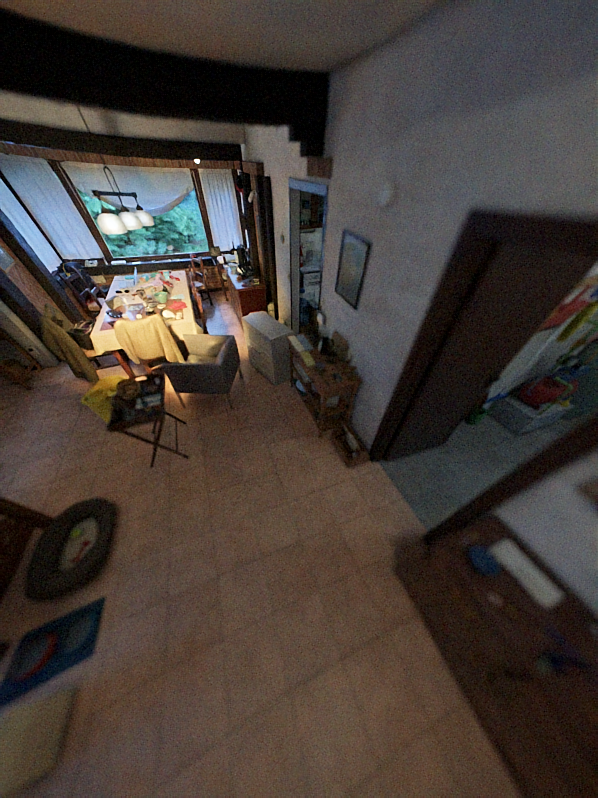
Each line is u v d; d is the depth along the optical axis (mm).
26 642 1703
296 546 2024
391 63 1352
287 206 2947
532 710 1069
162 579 1885
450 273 1250
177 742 1417
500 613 1103
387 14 1144
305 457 2628
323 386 2251
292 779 1342
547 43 879
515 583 1175
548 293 1486
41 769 1352
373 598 1790
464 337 1527
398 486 2387
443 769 1370
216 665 1581
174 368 2675
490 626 1120
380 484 2402
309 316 4239
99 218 2866
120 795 1346
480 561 1224
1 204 3846
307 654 1603
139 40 1415
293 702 1482
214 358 3150
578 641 1063
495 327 1554
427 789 1337
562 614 1113
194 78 1608
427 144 1244
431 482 2415
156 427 2948
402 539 2057
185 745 1410
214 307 5376
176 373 2724
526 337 1743
